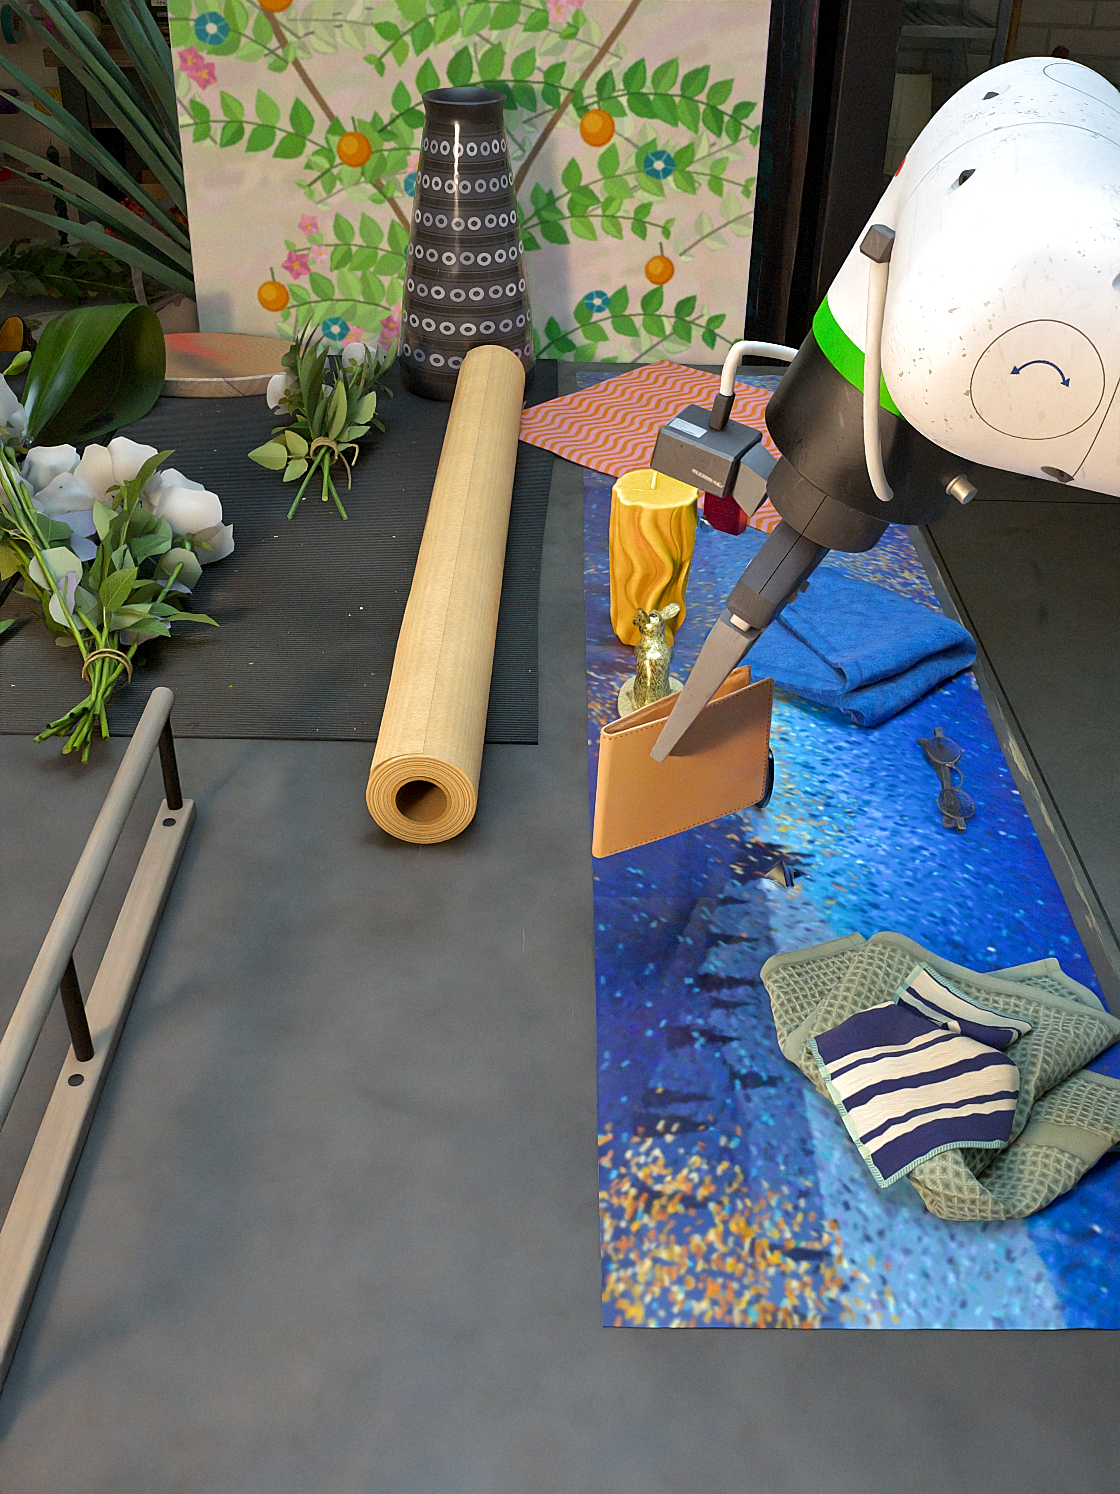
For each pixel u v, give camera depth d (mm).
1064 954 879
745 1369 648
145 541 1182
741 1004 838
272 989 842
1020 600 3107
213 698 1091
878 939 839
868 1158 724
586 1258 696
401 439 1502
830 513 696
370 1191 725
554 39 1567
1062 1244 703
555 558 1295
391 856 945
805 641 1126
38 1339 652
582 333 1738
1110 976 864
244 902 904
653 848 956
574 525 1350
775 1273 689
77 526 1229
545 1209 719
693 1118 768
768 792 960
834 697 1077
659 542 1101
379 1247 698
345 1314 667
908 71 3861
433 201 1493
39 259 2555
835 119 1604
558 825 975
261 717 1070
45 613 1133
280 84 1592
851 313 634
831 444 659
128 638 1112
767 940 884
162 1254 692
